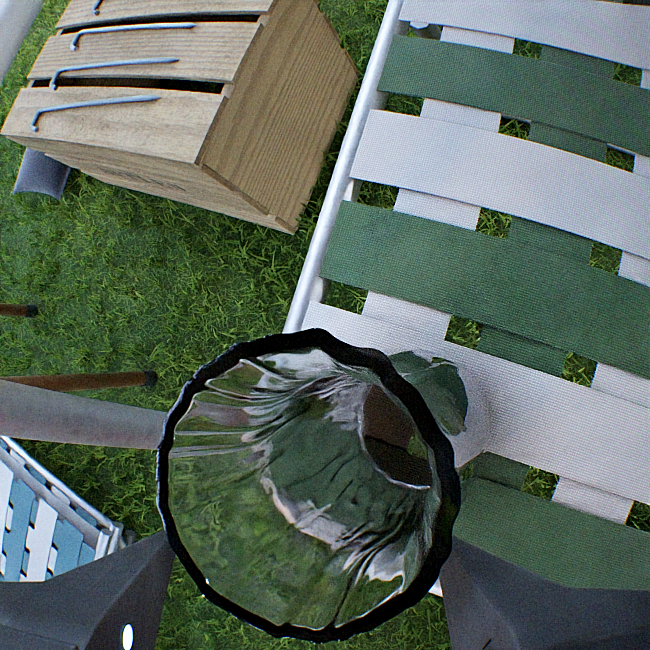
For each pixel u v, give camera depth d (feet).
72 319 3.111
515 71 0.903
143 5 1.902
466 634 0.290
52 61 2.128
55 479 2.841
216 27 1.710
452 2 0.960
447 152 0.956
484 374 0.906
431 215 0.969
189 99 1.719
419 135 0.980
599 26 0.822
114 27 1.923
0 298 3.424
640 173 0.798
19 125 2.162
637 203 0.797
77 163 2.554
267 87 1.850
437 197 0.966
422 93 0.983
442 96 0.966
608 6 0.814
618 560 0.767
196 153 1.681
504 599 0.259
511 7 0.903
